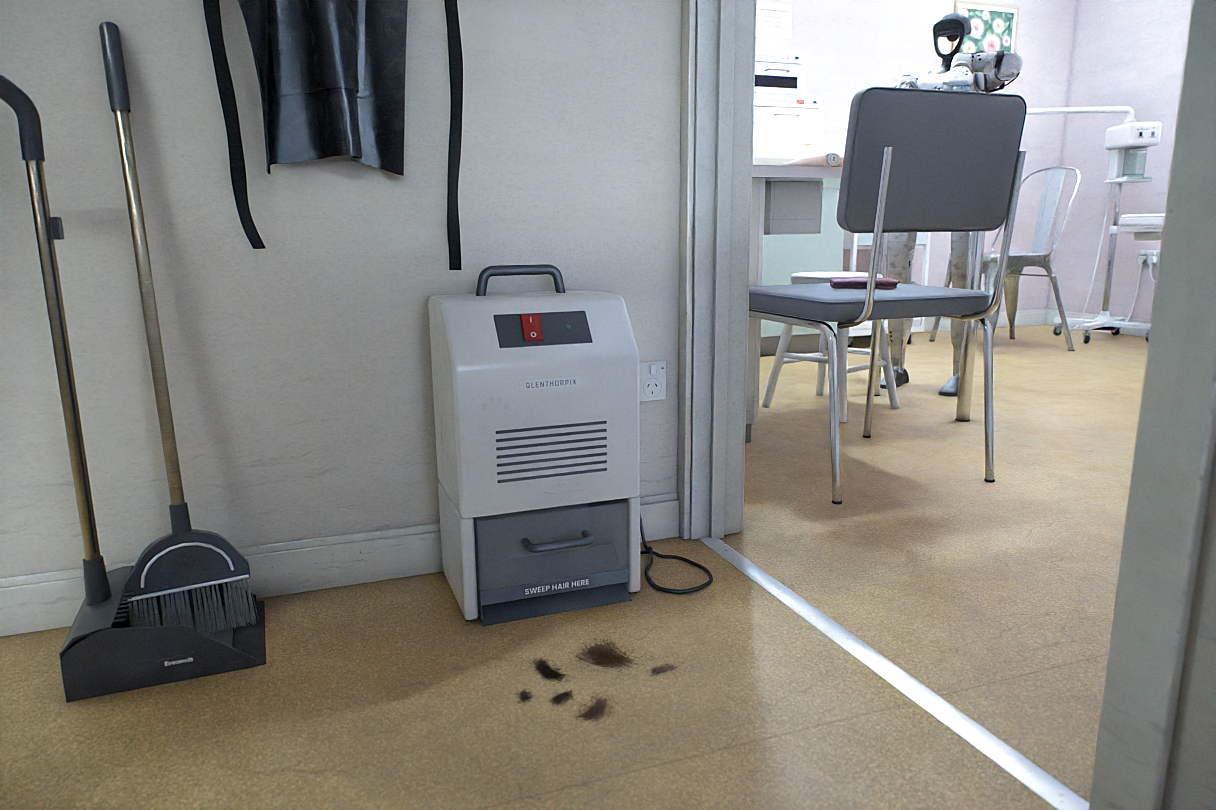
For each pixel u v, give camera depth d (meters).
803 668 1.182
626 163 1.512
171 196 1.275
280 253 1.343
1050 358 3.844
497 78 1.406
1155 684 0.744
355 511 1.466
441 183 1.408
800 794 0.921
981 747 0.997
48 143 1.208
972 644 1.244
